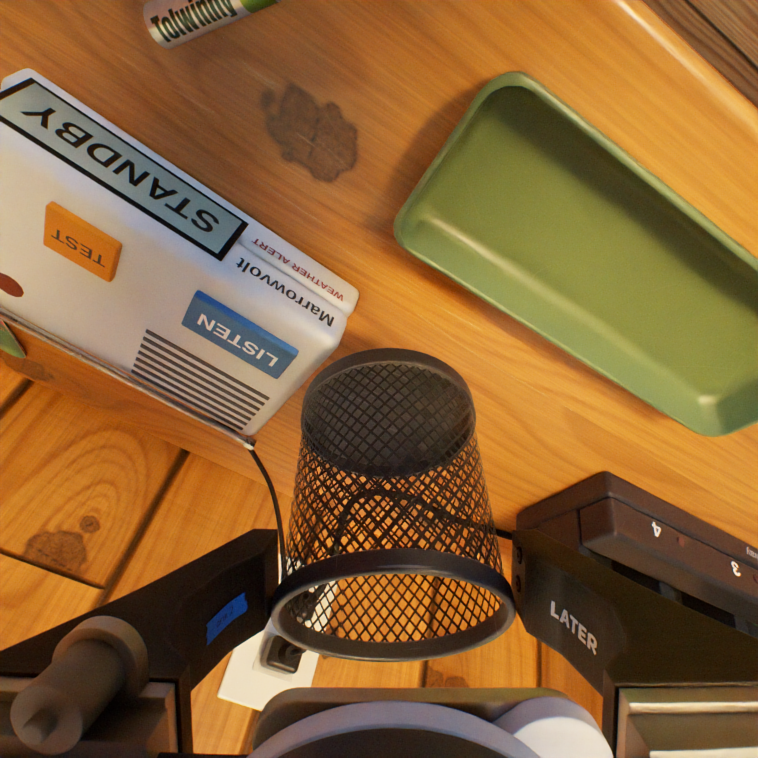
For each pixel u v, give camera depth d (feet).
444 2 0.495
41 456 1.206
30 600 1.051
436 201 0.650
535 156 0.582
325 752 0.181
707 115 0.522
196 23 0.515
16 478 1.155
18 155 0.567
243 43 0.562
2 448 1.172
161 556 1.227
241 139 0.652
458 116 0.575
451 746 0.182
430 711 0.199
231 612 0.444
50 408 1.274
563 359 0.830
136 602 0.377
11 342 1.084
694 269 0.648
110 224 0.616
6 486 1.136
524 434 1.008
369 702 0.203
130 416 1.305
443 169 0.605
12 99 0.577
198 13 0.506
